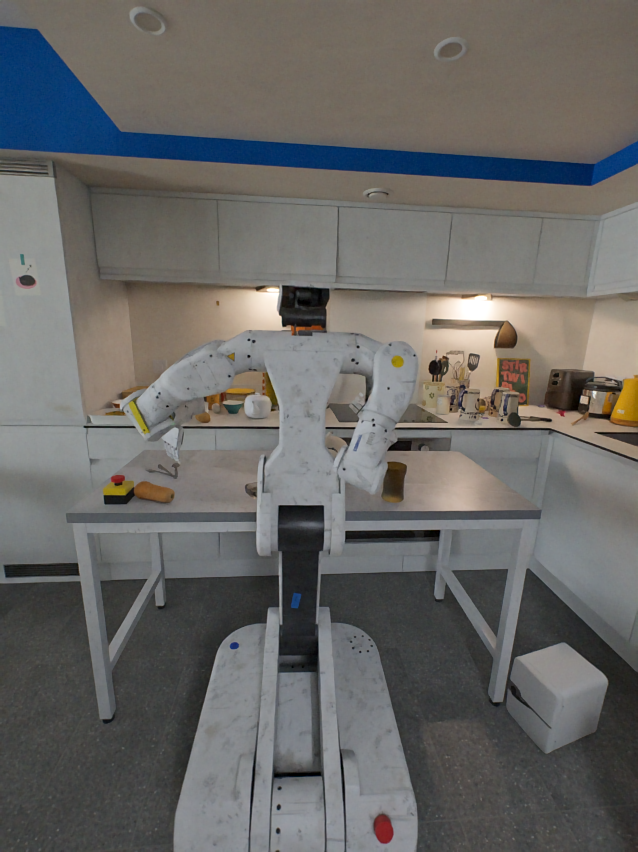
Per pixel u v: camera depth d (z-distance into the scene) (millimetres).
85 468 1854
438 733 1331
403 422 2013
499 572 2255
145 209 1867
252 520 1174
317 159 1563
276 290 2270
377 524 1217
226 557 2031
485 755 1265
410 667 1593
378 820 801
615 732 1350
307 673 1141
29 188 1558
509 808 1124
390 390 885
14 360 1710
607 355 2435
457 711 1411
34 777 1170
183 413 1200
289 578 1023
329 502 952
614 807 1133
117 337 2150
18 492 1855
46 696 1427
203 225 1905
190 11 917
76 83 1437
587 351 2596
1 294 1642
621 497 1585
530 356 2583
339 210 1939
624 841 1056
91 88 1223
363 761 890
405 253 2014
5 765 1200
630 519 1543
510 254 2060
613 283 1987
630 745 1308
